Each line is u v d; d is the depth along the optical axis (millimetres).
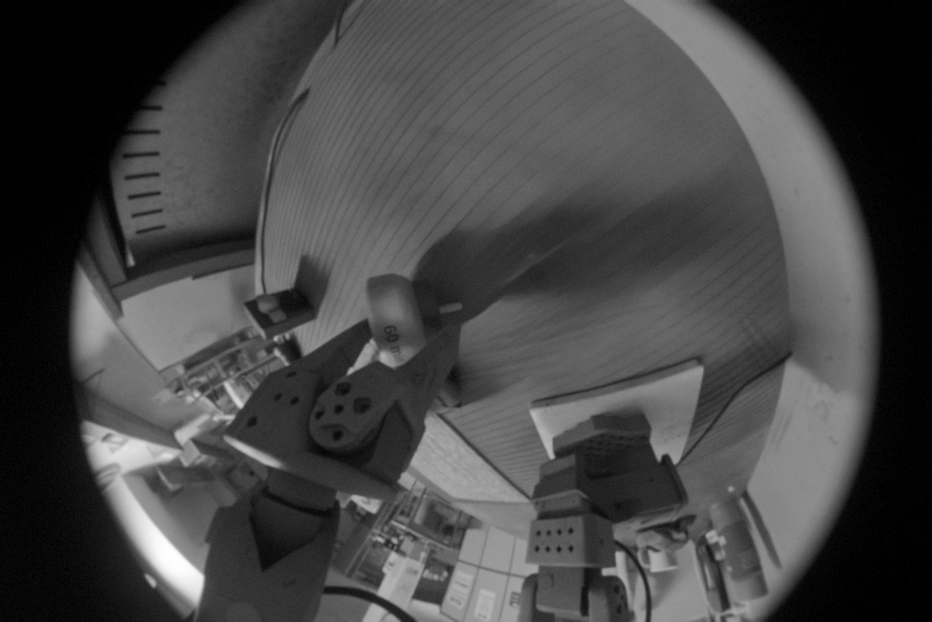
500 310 131
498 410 176
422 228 120
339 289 170
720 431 106
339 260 155
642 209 75
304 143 106
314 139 102
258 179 162
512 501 269
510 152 84
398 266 139
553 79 55
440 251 124
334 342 84
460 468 253
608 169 73
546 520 88
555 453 139
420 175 103
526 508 282
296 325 181
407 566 1708
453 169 97
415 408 64
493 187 96
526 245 107
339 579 2267
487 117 76
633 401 115
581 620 2249
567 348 128
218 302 743
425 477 337
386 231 129
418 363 76
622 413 122
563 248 100
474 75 63
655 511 68
